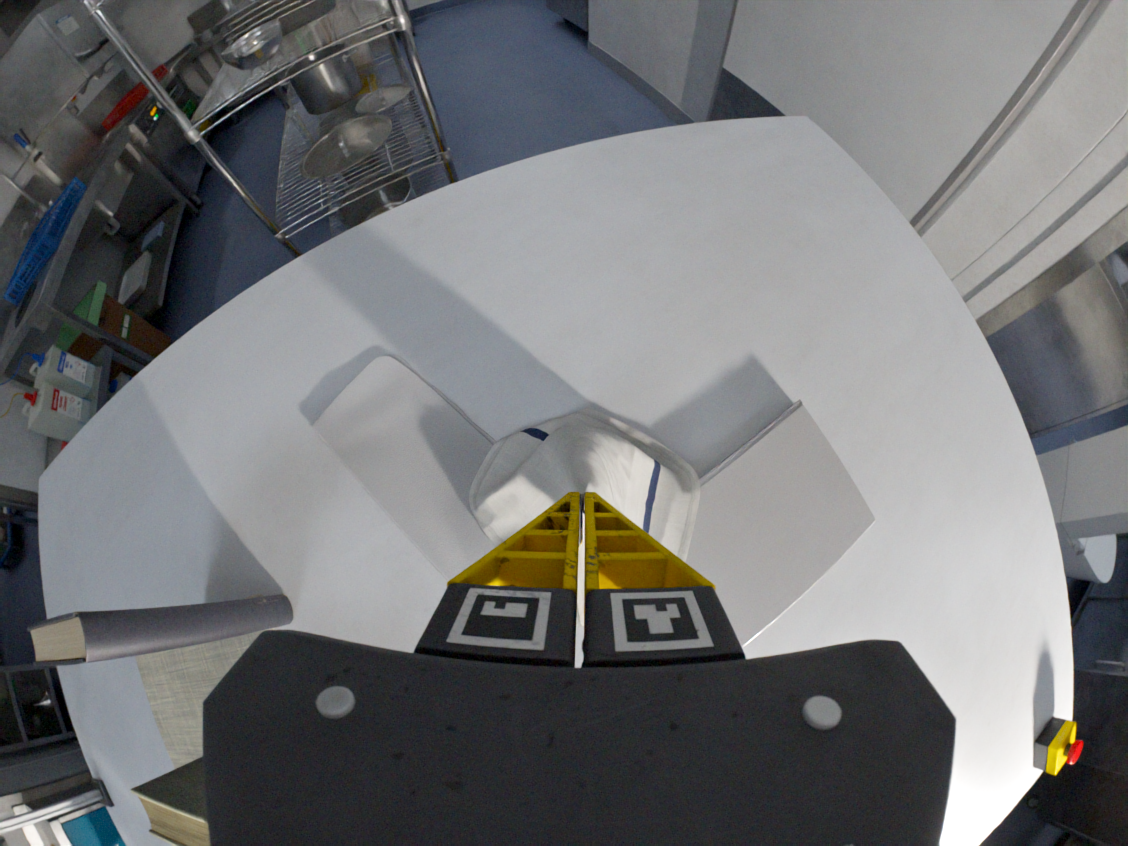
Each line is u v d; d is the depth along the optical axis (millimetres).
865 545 324
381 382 394
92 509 388
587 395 381
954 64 356
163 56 1381
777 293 399
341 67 885
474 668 52
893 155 701
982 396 350
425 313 416
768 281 404
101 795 227
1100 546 551
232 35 469
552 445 338
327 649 53
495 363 395
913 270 403
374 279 435
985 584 290
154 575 356
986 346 367
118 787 251
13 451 711
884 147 713
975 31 243
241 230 1696
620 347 391
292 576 351
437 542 347
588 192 450
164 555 363
